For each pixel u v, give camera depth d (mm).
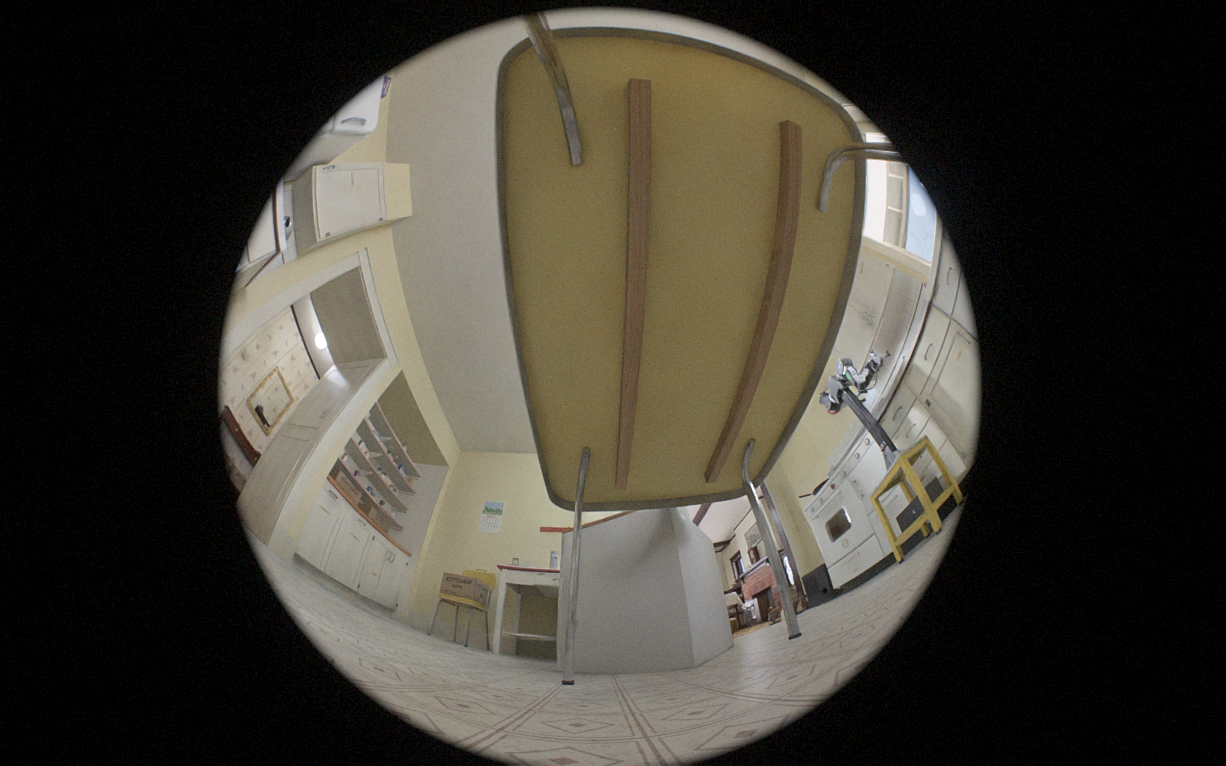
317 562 949
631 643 758
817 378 713
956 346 465
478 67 956
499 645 1348
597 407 805
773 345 686
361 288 1655
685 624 721
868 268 1272
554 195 467
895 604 156
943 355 575
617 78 295
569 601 655
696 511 4959
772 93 260
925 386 742
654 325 654
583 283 589
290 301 870
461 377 2937
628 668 673
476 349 2733
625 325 617
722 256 546
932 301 601
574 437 878
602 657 755
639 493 1092
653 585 912
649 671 629
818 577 1514
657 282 589
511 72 265
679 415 833
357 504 1640
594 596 1005
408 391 2541
